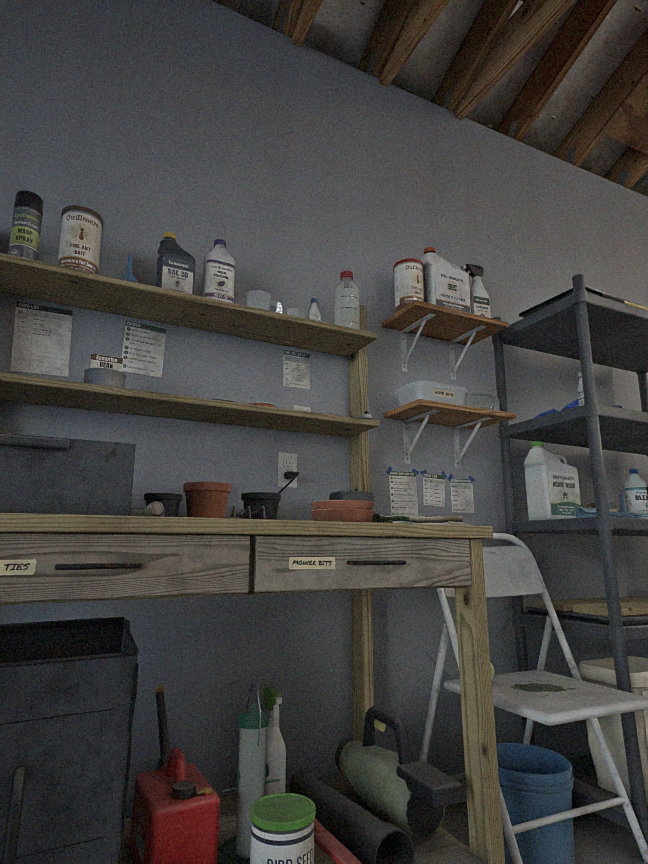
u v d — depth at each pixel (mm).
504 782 1506
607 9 2298
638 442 2240
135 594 965
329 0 2233
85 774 973
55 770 954
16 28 1672
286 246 1959
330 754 1681
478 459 2180
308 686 1690
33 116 1643
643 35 2573
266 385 1819
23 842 916
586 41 2378
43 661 972
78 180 1666
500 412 1977
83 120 1710
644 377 2591
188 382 1700
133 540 980
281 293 1913
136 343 1648
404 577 1221
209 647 1579
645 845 1491
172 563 1002
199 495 1450
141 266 1703
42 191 1613
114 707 1010
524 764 1695
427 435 2087
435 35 2407
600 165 3091
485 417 1994
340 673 1745
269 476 1762
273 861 1023
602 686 1595
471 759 1257
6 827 913
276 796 1144
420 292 2003
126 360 1625
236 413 1579
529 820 1470
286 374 1859
